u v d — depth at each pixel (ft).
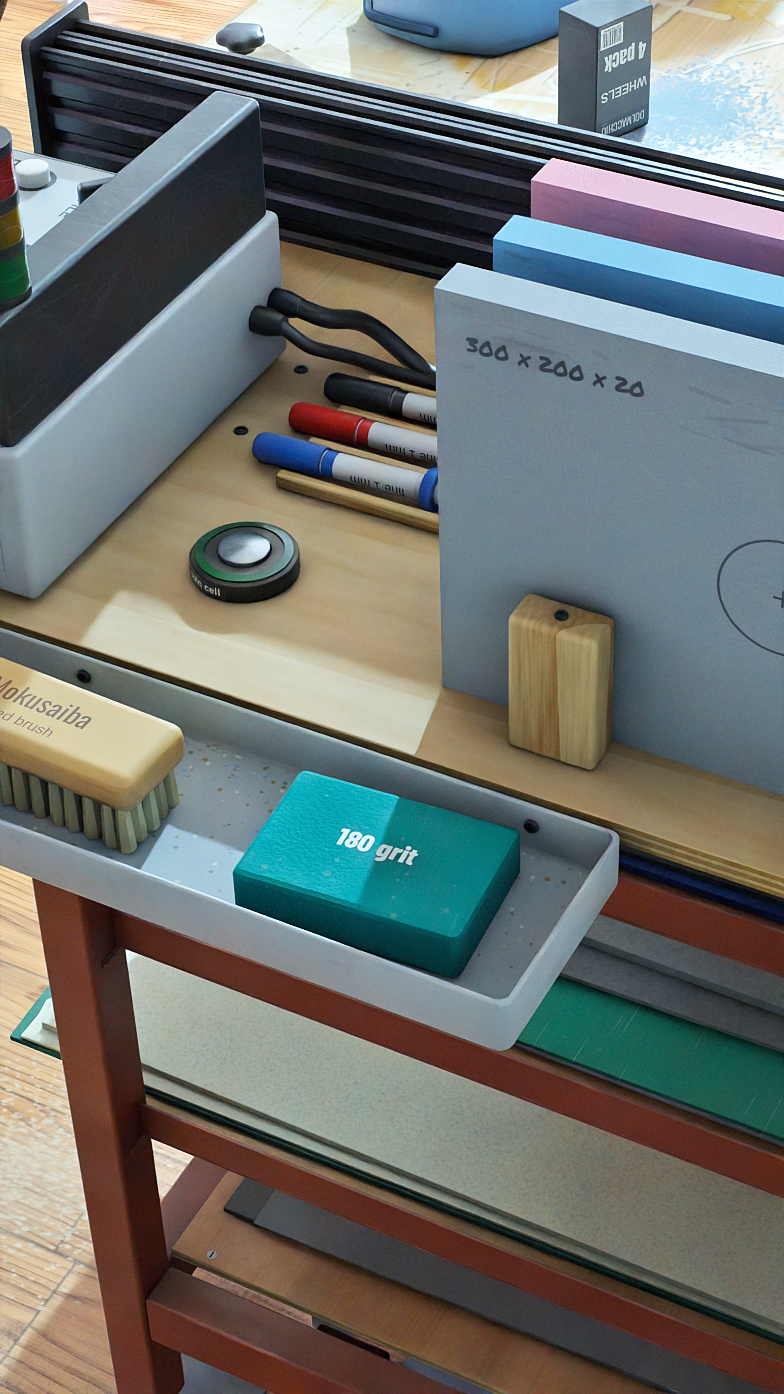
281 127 4.280
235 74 4.331
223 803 3.656
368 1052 6.038
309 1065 6.014
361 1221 5.755
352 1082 5.970
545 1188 5.720
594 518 3.373
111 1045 5.695
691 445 3.224
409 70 4.809
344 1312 6.176
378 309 4.538
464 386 3.347
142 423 3.978
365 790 3.542
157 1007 6.167
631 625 3.453
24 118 12.323
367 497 4.005
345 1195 5.724
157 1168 7.468
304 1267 6.280
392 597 3.857
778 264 3.361
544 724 3.534
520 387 3.303
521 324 3.241
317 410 4.149
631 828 3.467
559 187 3.458
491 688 3.654
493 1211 5.698
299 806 3.522
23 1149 7.537
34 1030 6.151
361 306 4.547
